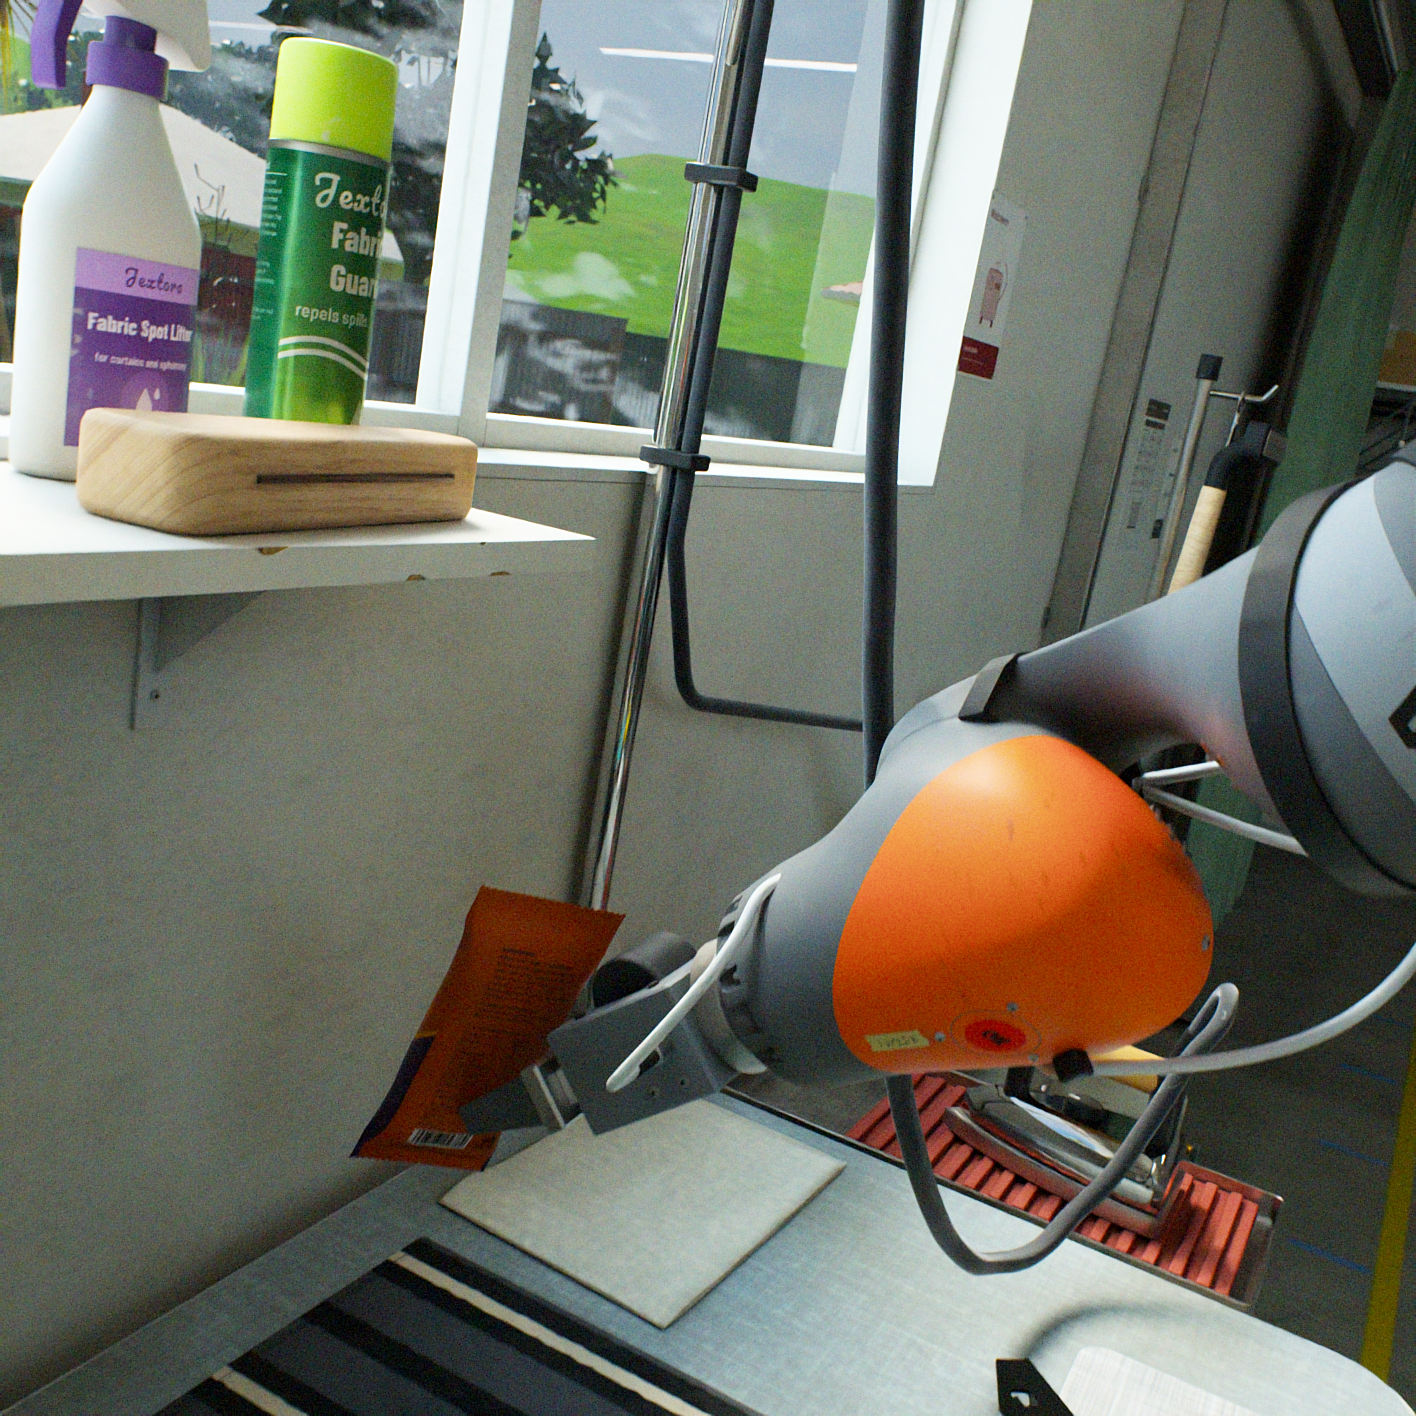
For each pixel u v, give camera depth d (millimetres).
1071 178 2003
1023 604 2351
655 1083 665
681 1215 1066
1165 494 3101
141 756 820
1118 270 2332
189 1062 919
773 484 1436
